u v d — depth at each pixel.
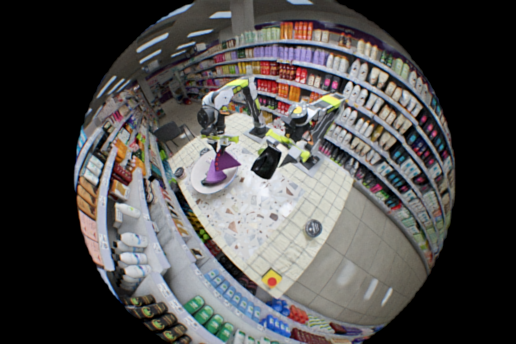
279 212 0.558
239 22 0.794
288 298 0.710
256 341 0.173
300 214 0.548
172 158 0.789
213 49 1.161
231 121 0.994
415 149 0.461
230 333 0.181
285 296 0.726
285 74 1.061
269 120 1.939
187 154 0.797
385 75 0.338
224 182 0.603
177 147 2.077
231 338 0.161
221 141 0.424
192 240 0.735
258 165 0.353
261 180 0.654
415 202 0.636
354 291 0.699
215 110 0.312
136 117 0.987
